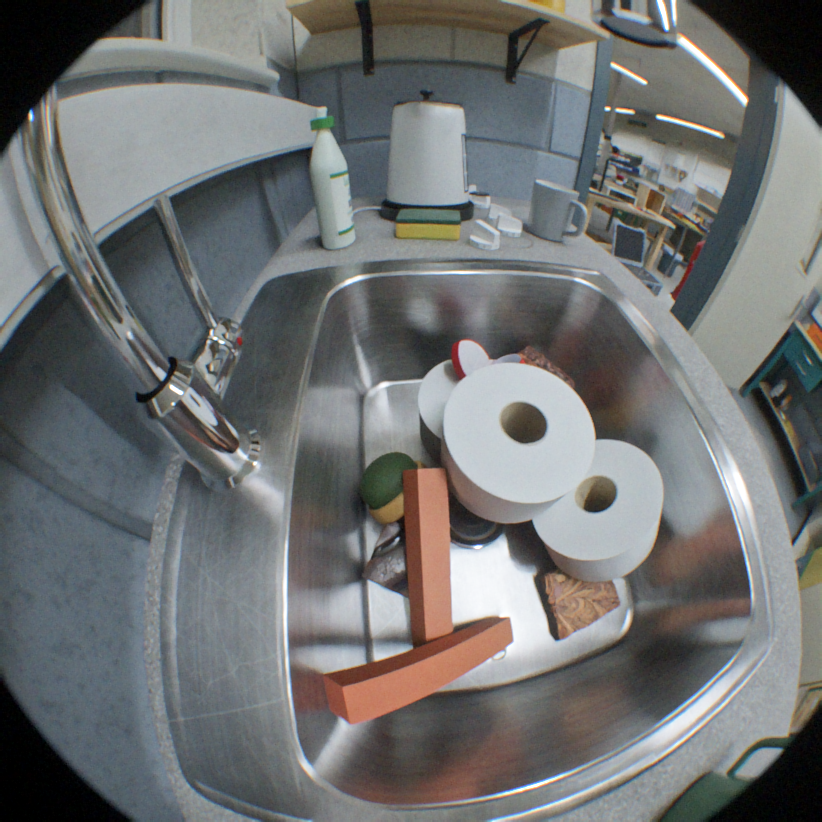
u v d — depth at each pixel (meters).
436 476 0.240
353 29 0.185
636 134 2.836
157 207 0.075
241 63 0.100
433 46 0.242
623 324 0.271
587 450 0.205
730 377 1.052
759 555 0.098
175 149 0.077
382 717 0.148
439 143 0.303
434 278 0.305
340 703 0.107
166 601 0.103
